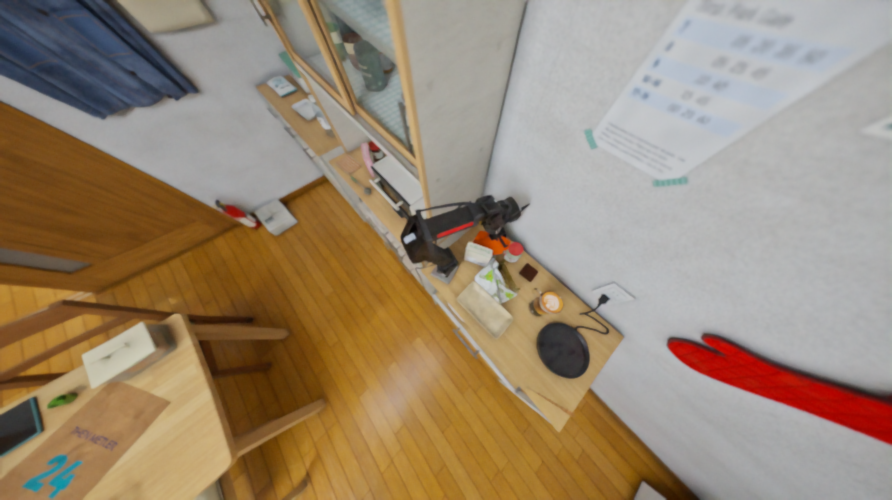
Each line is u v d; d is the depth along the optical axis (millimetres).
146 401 916
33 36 1046
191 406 905
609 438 1403
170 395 922
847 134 308
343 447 1381
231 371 1307
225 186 1777
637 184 488
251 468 1357
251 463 1366
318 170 2167
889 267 353
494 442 1385
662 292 611
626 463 1360
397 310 1719
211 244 1965
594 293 811
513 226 953
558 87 489
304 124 1366
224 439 861
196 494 808
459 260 965
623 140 457
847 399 463
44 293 1801
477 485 1310
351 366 1558
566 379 775
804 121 318
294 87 1488
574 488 1312
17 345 1663
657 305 650
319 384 1516
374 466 1344
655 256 560
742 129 350
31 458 868
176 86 1291
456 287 913
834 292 400
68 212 1452
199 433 871
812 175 339
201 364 967
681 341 648
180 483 821
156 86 1259
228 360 1587
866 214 335
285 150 1867
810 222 366
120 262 1745
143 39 1163
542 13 440
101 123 1289
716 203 419
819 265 389
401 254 1390
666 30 345
